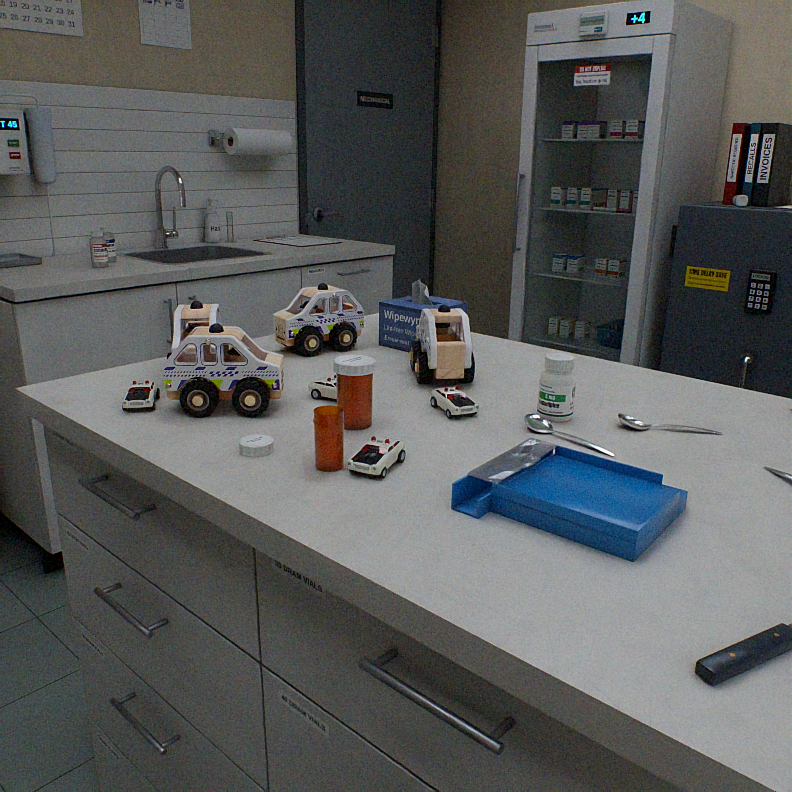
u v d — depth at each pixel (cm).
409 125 378.8
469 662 56.7
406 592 61.0
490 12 359.7
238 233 315.6
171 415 101.3
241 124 304.5
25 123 241.0
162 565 95.9
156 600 99.7
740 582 63.0
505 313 394.1
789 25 274.7
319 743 79.4
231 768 95.9
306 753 81.7
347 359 96.3
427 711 65.6
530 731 57.5
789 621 57.6
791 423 102.2
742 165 269.0
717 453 91.2
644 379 121.8
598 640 55.2
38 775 152.5
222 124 297.9
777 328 254.1
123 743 122.3
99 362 217.2
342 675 73.4
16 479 225.9
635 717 47.4
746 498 79.0
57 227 257.9
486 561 65.9
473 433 96.6
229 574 84.3
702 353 274.2
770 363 258.3
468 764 63.4
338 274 281.5
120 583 106.8
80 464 107.3
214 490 78.9
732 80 292.9
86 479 107.0
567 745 55.2
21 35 235.7
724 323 266.2
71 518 114.7
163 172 267.6
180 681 100.5
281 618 78.8
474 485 77.9
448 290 417.1
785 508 76.7
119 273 220.9
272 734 86.1
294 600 76.3
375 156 365.7
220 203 305.6
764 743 45.2
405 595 60.6
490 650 54.9
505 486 76.2
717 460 89.0
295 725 82.0
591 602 60.0
